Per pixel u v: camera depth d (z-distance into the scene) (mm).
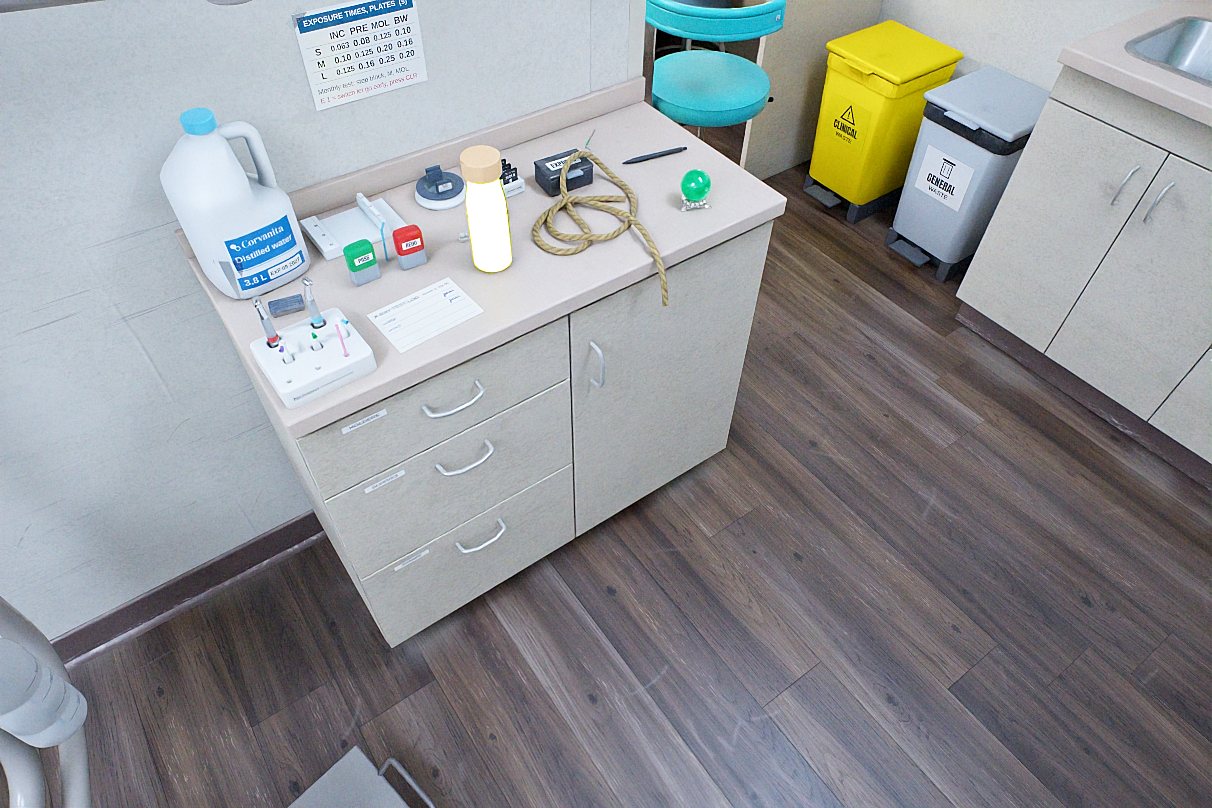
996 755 1621
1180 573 1909
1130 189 1859
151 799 1543
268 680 1700
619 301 1354
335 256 1296
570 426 1512
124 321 1309
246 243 1159
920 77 2444
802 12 2560
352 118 1320
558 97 1544
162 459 1528
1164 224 1832
